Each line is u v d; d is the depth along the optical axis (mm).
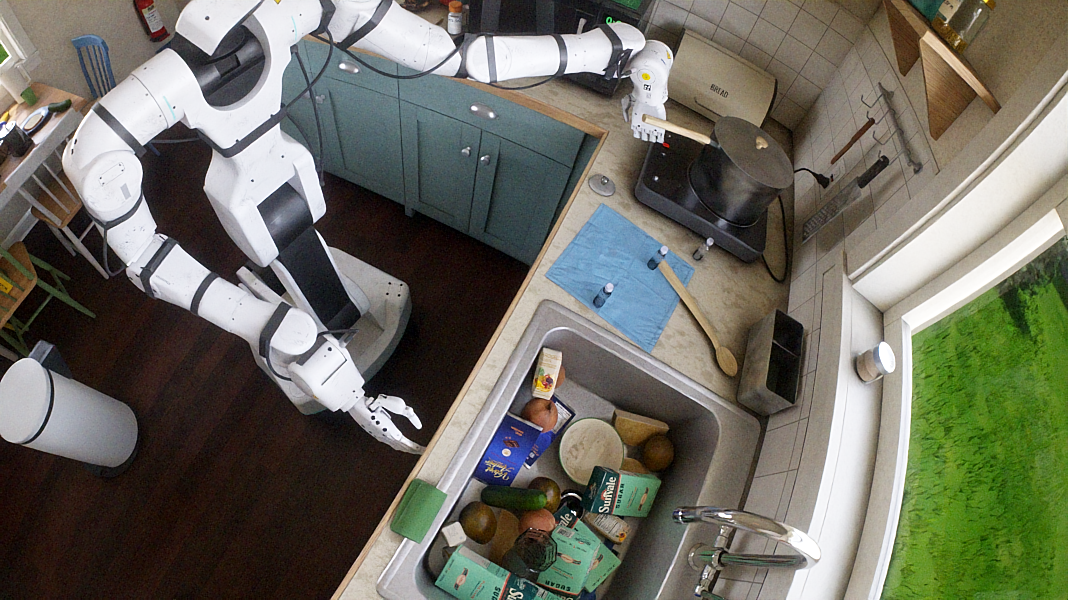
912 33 410
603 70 725
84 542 1442
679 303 863
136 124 451
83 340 1809
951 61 252
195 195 2134
